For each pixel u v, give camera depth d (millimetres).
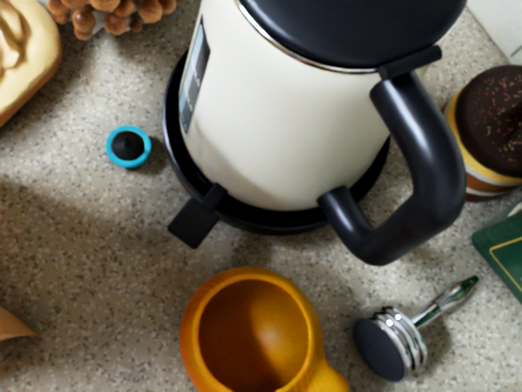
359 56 259
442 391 440
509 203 491
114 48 483
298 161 349
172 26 495
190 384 418
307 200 410
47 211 438
